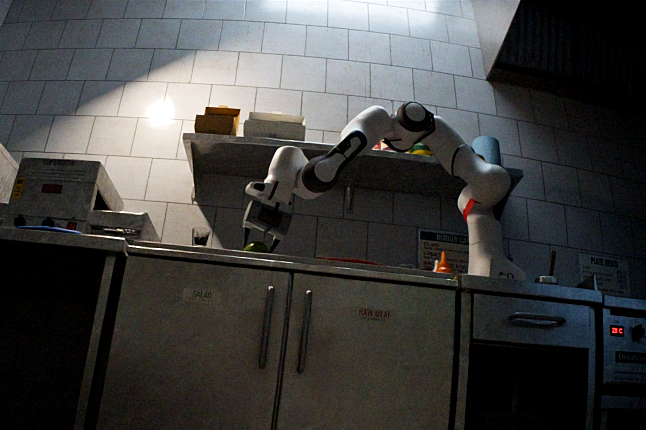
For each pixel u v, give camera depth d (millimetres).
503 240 2145
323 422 1369
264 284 1501
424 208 2235
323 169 1588
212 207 2357
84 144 2540
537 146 2253
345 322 1440
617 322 1366
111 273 1605
